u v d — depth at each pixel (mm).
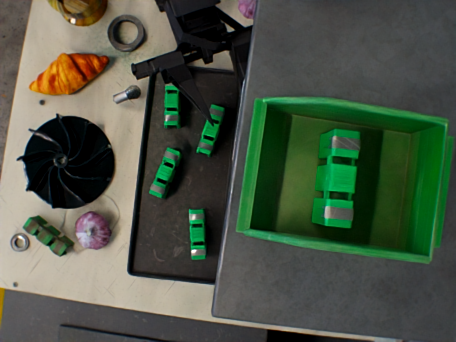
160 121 861
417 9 467
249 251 455
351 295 457
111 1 868
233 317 453
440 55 466
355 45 464
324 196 425
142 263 854
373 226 454
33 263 851
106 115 863
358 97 462
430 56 466
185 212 859
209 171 862
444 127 389
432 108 464
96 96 863
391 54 465
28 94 859
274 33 461
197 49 603
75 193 821
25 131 857
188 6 519
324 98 385
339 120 448
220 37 598
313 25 463
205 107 599
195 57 608
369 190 455
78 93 862
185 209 859
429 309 459
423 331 458
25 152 852
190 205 859
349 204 412
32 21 863
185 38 579
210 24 590
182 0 516
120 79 865
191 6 519
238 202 456
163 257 855
